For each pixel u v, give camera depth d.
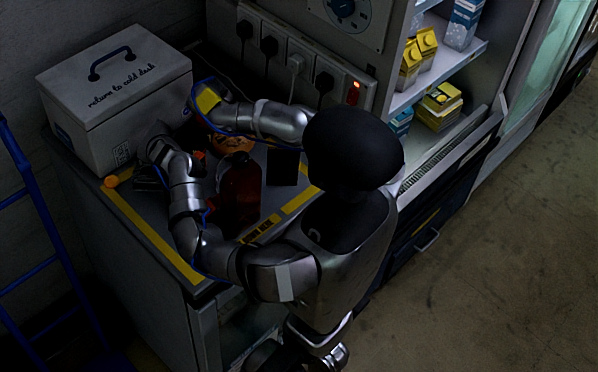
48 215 1.281
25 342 1.495
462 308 2.091
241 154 1.048
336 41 1.232
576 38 2.182
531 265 2.228
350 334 2.002
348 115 0.773
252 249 0.889
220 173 1.259
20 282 1.375
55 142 1.330
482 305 2.103
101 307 1.788
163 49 1.285
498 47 1.810
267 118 1.018
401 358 1.954
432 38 1.613
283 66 1.421
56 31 1.277
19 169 1.135
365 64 1.206
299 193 1.277
